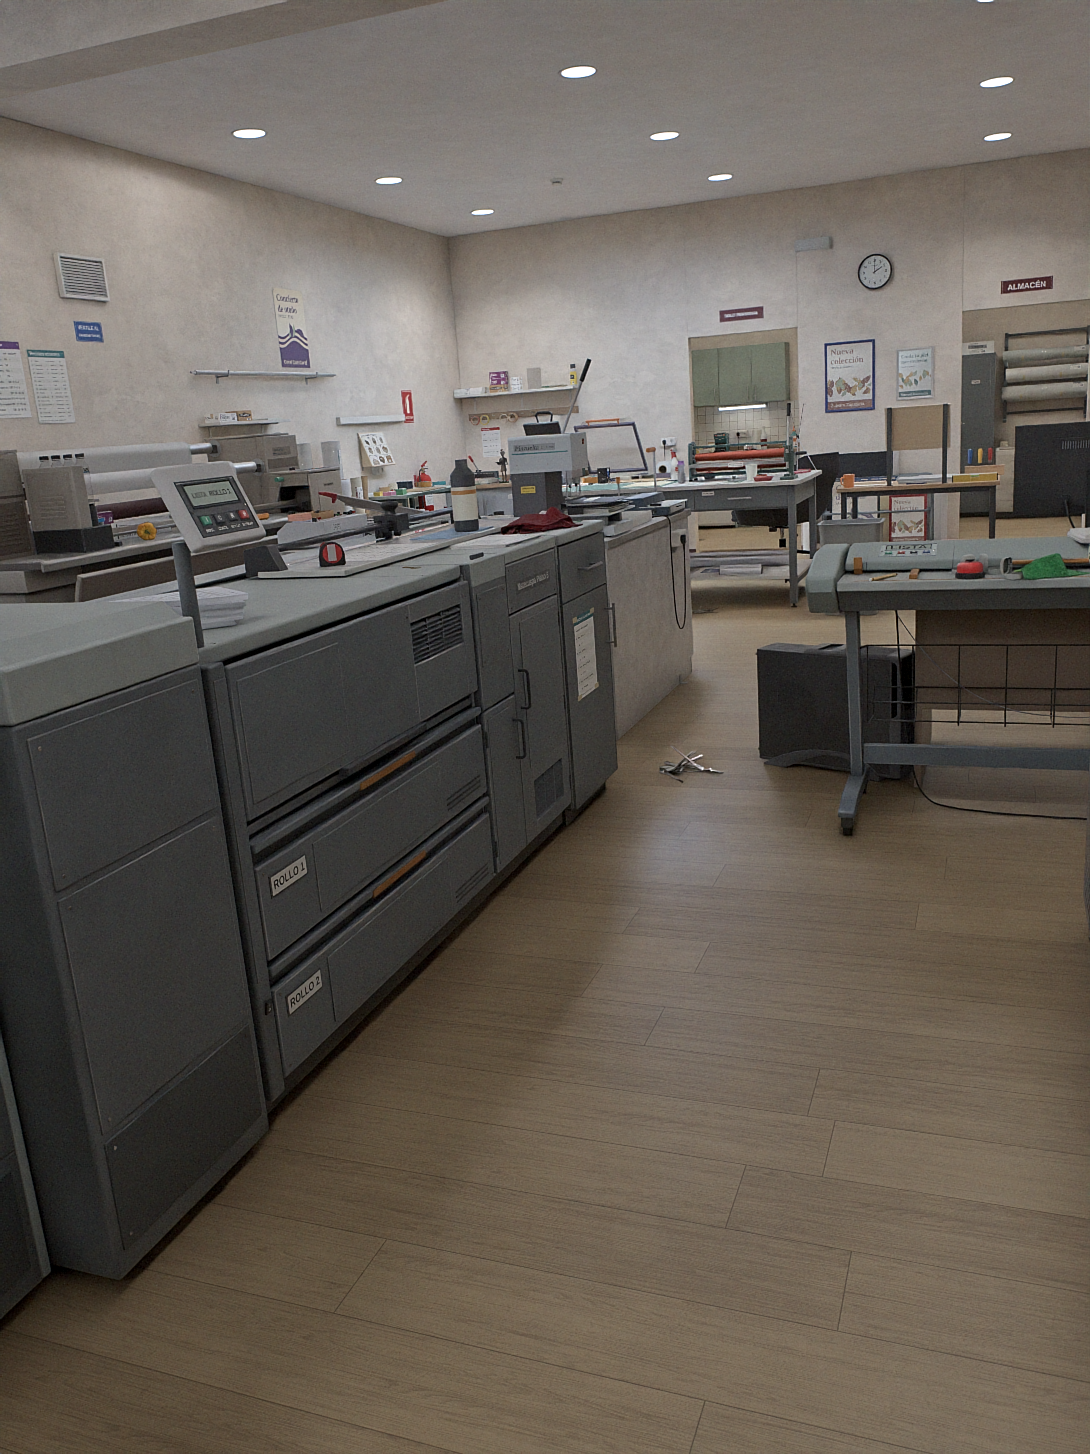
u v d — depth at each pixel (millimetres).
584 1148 2352
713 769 4761
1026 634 4052
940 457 10766
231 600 2468
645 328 11402
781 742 4724
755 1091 2503
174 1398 1808
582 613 4167
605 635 4420
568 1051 2717
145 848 2044
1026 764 3937
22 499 5369
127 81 6127
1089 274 9974
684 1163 2281
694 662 6808
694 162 9174
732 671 6503
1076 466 3979
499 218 11018
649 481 9252
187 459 6929
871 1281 1941
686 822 4171
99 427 7348
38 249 6851
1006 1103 2396
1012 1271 1940
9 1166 1955
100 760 1931
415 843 3001
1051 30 6437
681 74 6751
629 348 11507
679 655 6289
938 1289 1913
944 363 10550
